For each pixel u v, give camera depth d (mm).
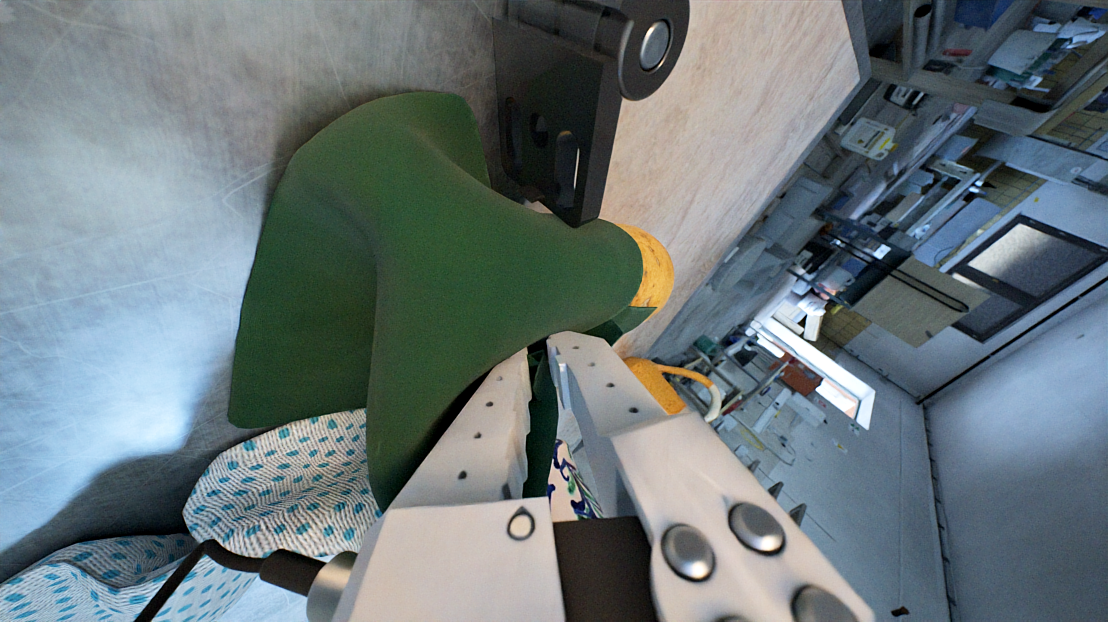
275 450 125
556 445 268
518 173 107
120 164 62
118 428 93
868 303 2956
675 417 62
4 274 62
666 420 61
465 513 54
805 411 4863
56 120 55
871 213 6062
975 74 3574
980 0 1176
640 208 181
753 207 288
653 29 64
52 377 77
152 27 55
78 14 50
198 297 84
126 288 74
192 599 119
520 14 80
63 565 100
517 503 54
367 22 70
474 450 72
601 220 119
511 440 77
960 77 3255
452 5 76
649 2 60
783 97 194
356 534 113
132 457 101
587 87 68
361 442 148
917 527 3938
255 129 70
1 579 102
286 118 72
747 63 154
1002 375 5953
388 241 66
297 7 63
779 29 151
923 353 7212
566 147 86
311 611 57
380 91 79
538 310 78
